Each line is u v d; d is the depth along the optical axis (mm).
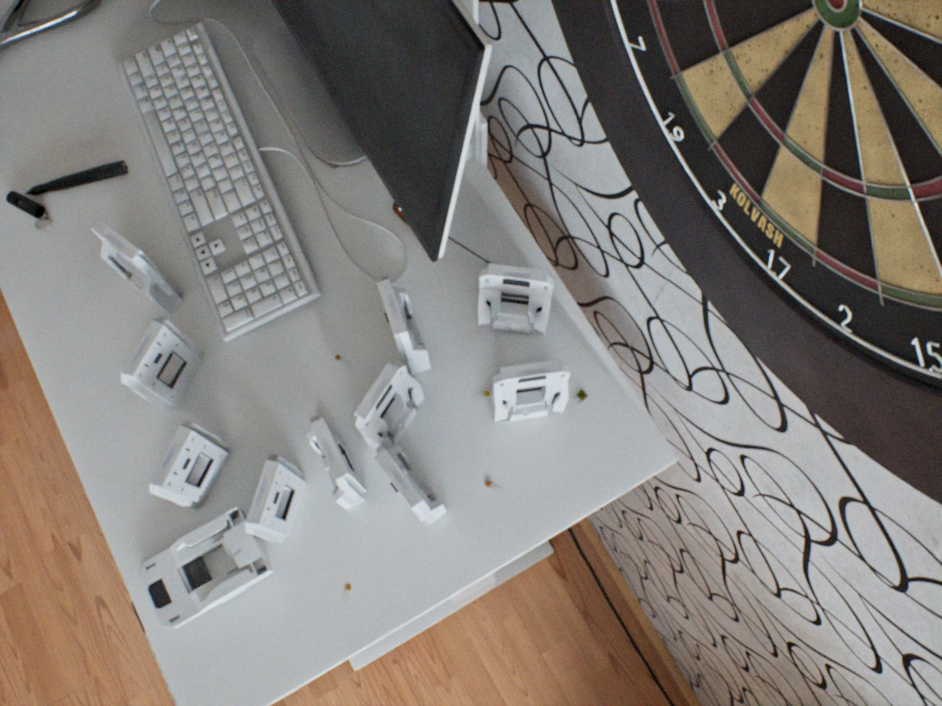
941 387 456
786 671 1144
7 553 1993
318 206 1033
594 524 1957
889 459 546
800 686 1120
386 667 1907
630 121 634
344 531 909
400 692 1889
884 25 364
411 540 905
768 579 1021
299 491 904
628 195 824
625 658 1908
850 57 393
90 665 1912
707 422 942
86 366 971
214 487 925
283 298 967
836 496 739
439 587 889
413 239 1018
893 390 495
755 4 437
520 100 966
